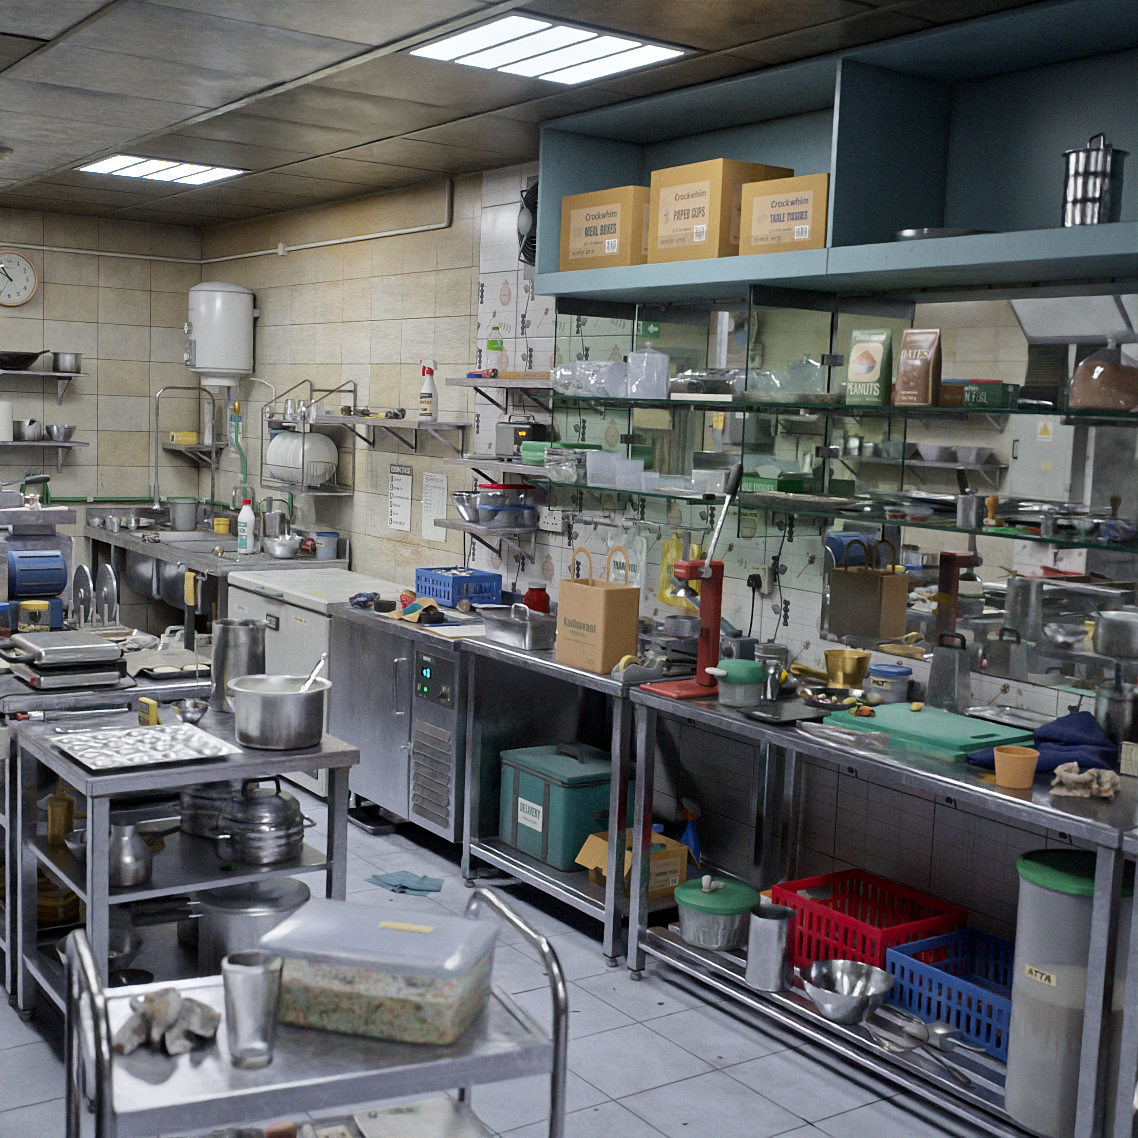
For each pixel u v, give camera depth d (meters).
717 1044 3.945
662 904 4.559
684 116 4.727
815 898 4.533
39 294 8.247
